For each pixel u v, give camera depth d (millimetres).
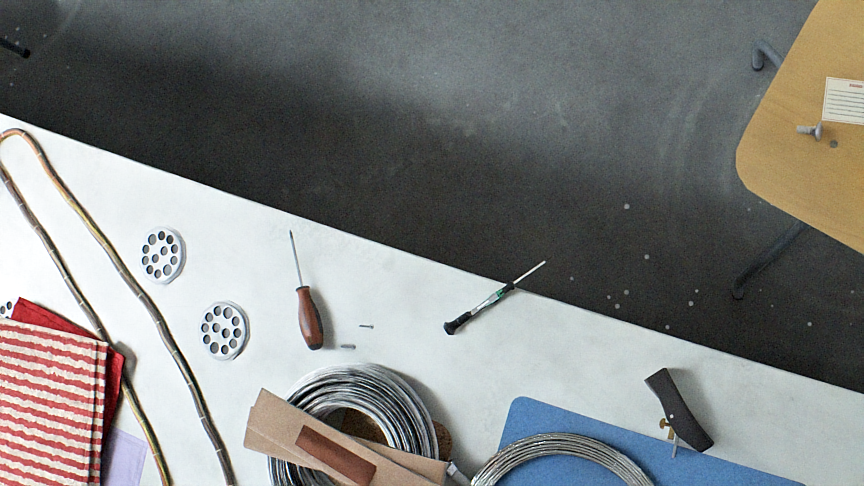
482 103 2128
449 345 1179
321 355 1178
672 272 2093
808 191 1560
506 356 1177
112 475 1165
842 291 2087
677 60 2133
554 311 1181
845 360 2075
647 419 1169
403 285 1185
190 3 2159
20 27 2162
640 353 1176
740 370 1174
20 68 2152
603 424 1165
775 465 1164
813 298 2086
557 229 2103
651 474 1159
